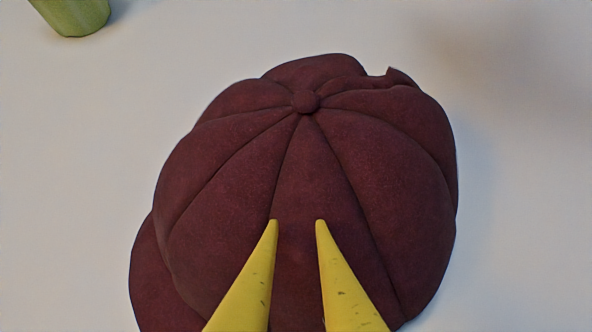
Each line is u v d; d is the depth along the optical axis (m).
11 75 0.405
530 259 0.263
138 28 0.429
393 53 0.375
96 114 0.366
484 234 0.274
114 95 0.377
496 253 0.267
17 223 0.311
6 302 0.278
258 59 0.387
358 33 0.394
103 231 0.301
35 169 0.338
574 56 0.354
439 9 0.403
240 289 0.109
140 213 0.306
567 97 0.331
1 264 0.293
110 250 0.292
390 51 0.377
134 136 0.348
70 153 0.344
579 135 0.310
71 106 0.374
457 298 0.253
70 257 0.292
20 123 0.368
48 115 0.371
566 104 0.327
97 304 0.271
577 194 0.284
